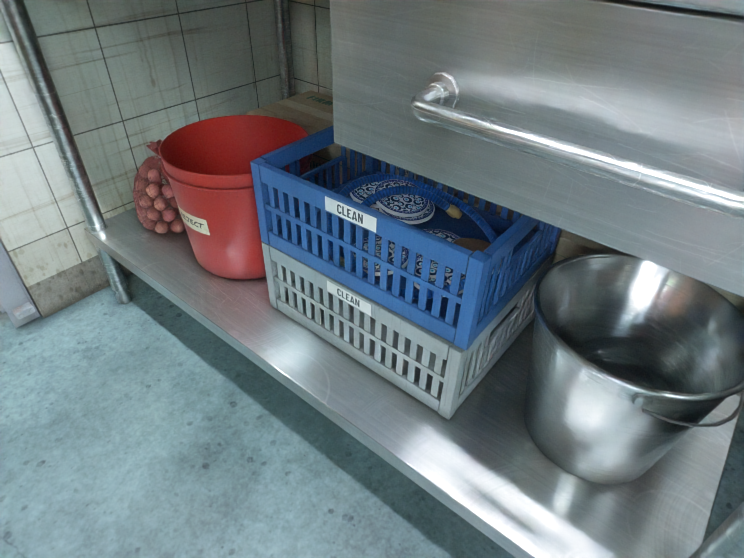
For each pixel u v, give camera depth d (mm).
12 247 1095
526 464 701
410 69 372
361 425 744
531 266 765
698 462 710
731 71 253
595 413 585
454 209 887
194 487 891
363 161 1019
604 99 297
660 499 666
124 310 1246
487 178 375
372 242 676
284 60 1343
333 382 806
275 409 1026
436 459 703
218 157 1084
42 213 1114
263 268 995
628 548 616
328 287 786
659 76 274
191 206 905
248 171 1126
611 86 291
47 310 1215
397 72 381
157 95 1208
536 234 728
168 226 1104
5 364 1101
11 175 1036
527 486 676
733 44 247
